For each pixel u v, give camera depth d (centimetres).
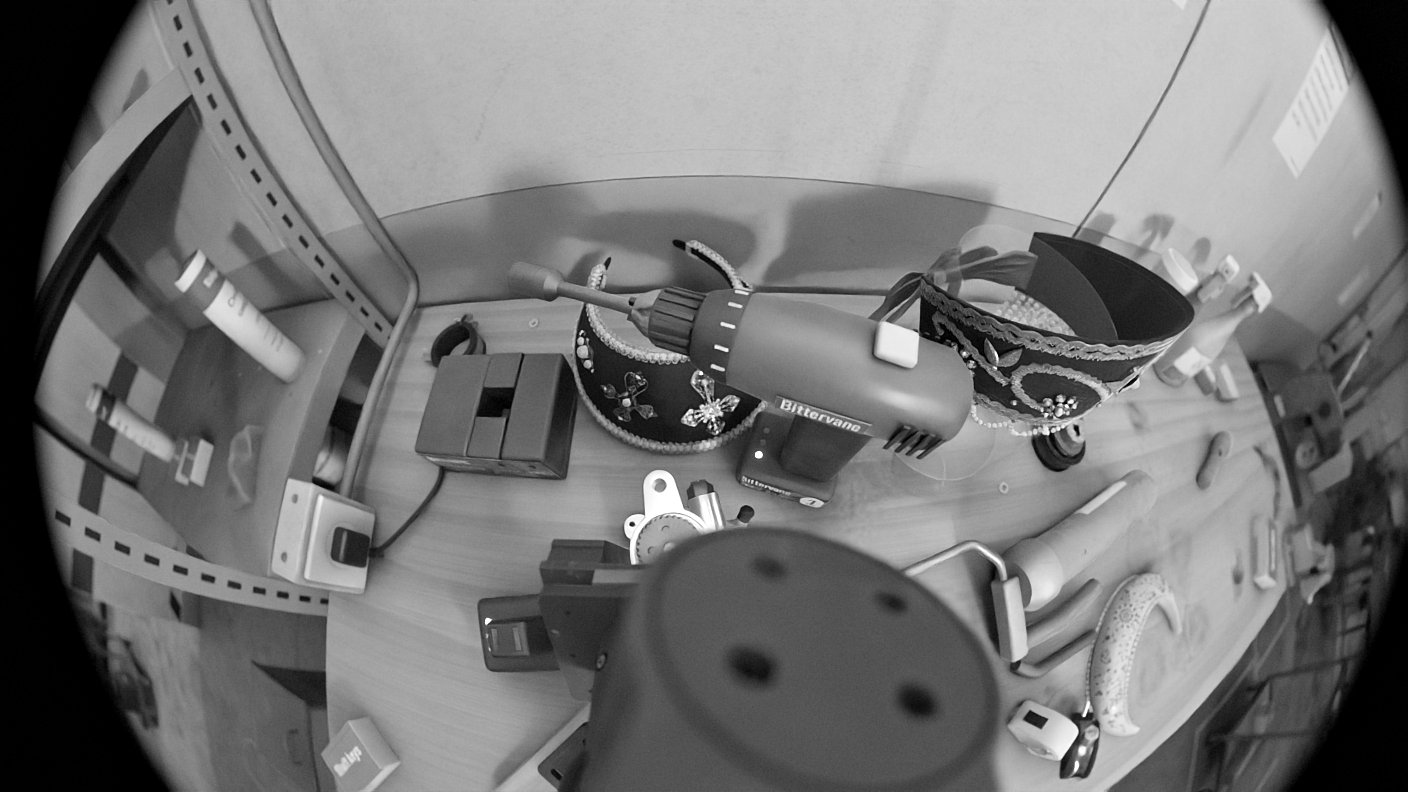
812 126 31.0
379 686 22.4
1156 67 16.7
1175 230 33.8
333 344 37.2
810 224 41.3
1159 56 15.5
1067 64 20.9
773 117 30.3
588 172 34.4
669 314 20.7
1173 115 20.1
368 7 14.5
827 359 18.3
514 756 21.8
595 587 13.2
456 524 32.5
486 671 25.8
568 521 33.8
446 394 32.9
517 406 32.7
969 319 20.8
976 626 29.0
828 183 36.5
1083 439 33.9
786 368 18.8
